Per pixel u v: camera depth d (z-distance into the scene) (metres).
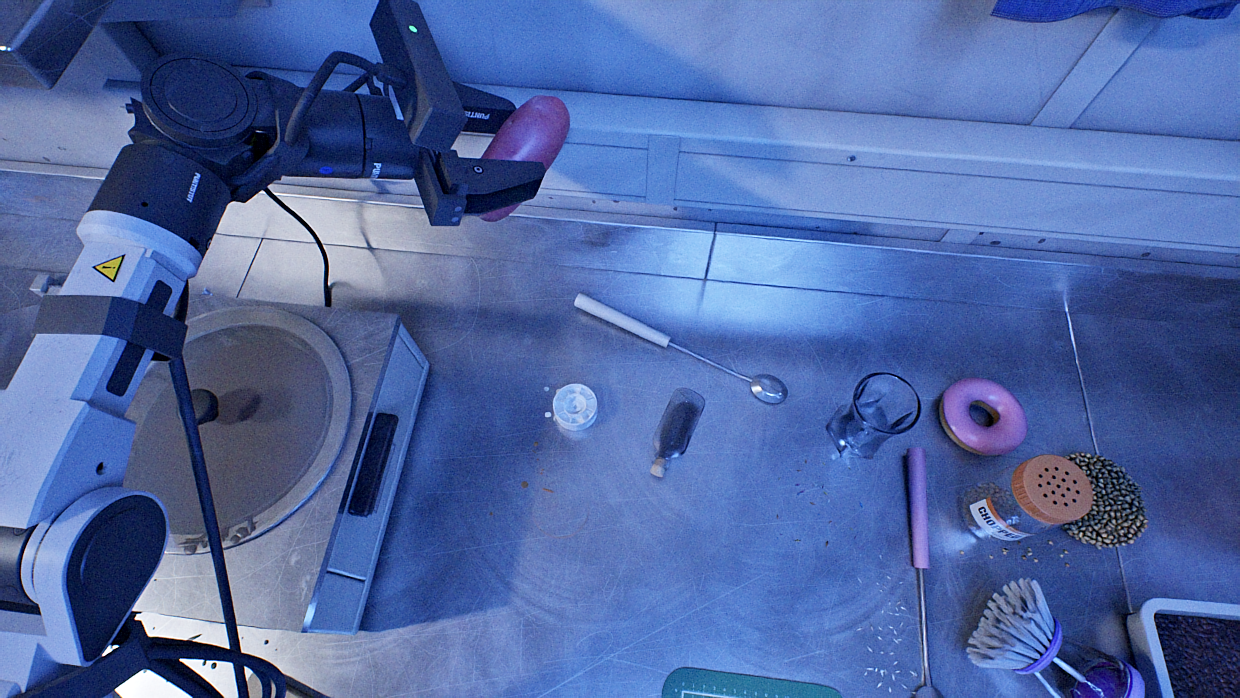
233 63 0.602
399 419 0.673
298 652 0.630
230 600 0.412
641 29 0.517
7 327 0.748
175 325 0.357
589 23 0.518
